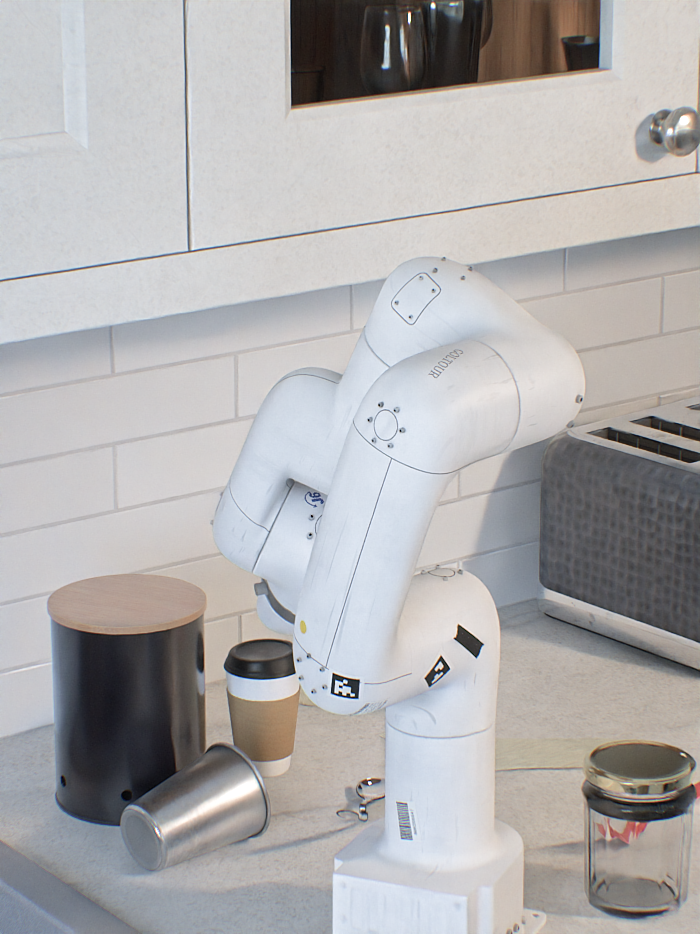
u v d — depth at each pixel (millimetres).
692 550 2556
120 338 2426
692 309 2835
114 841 2240
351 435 1842
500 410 1832
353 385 1961
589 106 2237
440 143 2154
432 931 1983
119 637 2222
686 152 2271
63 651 2251
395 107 2122
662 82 2279
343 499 1851
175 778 2197
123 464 2458
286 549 2034
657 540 2588
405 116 2128
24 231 1950
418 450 1806
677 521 2564
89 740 2254
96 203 1980
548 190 2232
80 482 2435
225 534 2047
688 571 2565
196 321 2470
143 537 2488
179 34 1989
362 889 1997
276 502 2038
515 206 2220
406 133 2132
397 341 1921
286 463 1993
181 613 2247
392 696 1926
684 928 2087
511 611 2761
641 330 2799
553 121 2218
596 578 2661
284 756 2359
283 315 2526
